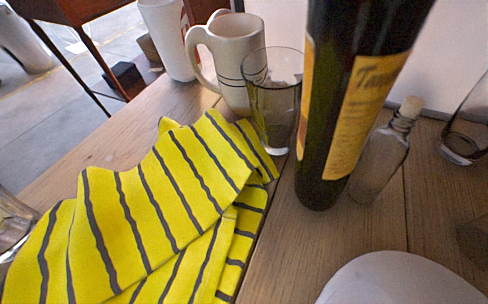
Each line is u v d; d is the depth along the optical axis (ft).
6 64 6.769
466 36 0.683
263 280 0.539
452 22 0.674
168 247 0.568
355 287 0.415
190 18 6.360
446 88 0.813
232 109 0.890
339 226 0.624
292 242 0.597
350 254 0.575
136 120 0.927
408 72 0.825
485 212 0.646
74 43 7.674
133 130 0.888
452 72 0.767
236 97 0.809
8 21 5.485
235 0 0.867
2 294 0.470
